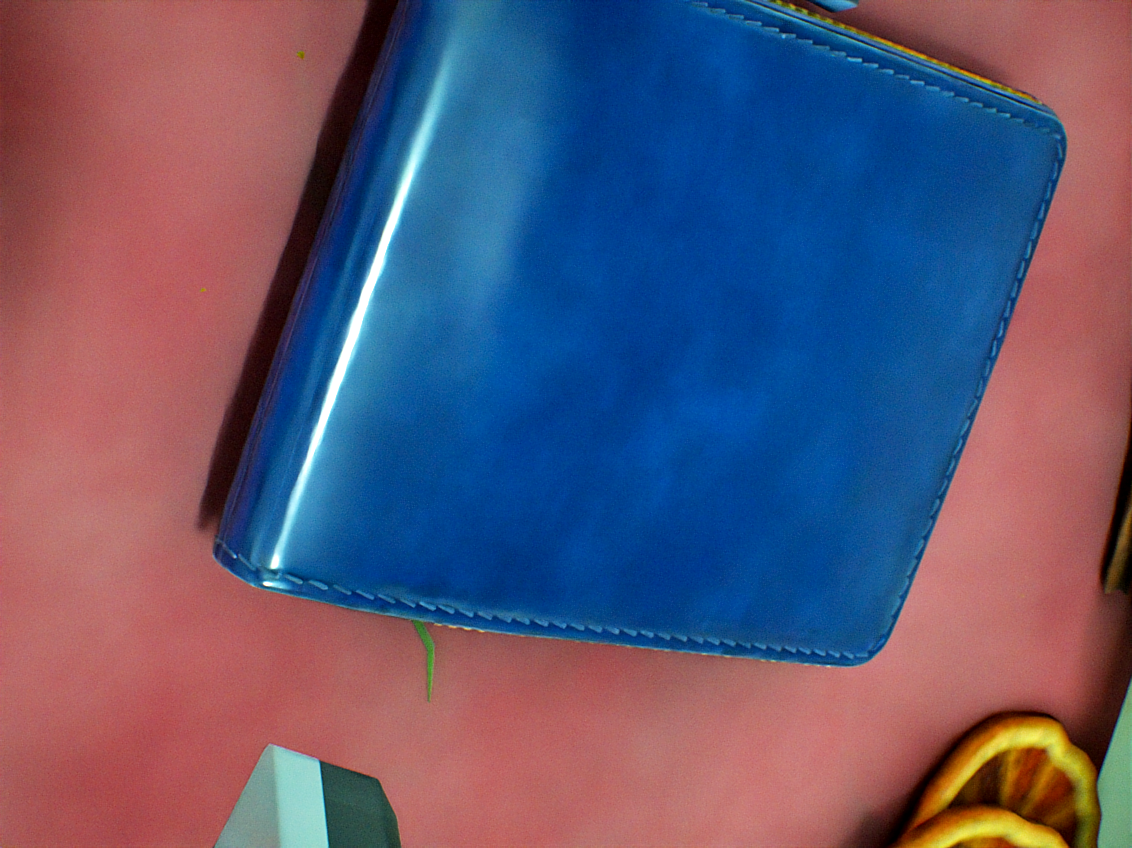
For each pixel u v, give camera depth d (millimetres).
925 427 339
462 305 286
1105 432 394
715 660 360
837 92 308
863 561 341
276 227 290
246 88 281
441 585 300
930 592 382
